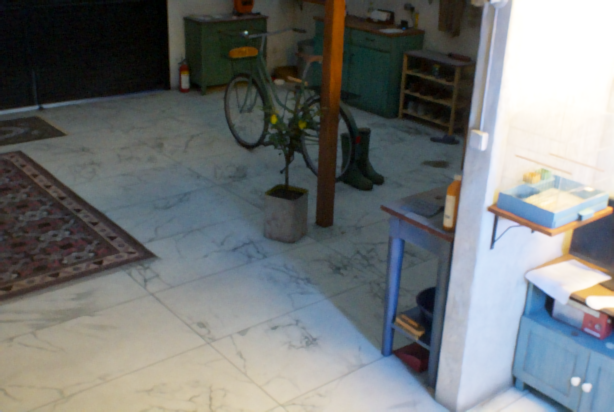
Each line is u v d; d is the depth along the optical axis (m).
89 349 3.620
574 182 2.681
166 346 3.667
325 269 4.479
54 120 7.099
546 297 3.346
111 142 6.551
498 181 2.863
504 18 2.624
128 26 7.771
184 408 3.235
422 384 3.455
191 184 5.689
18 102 7.303
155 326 3.831
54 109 7.444
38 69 7.287
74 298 4.061
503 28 2.636
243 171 5.993
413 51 7.363
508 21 2.613
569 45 2.867
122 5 7.656
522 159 2.918
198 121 7.238
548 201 2.883
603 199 2.855
